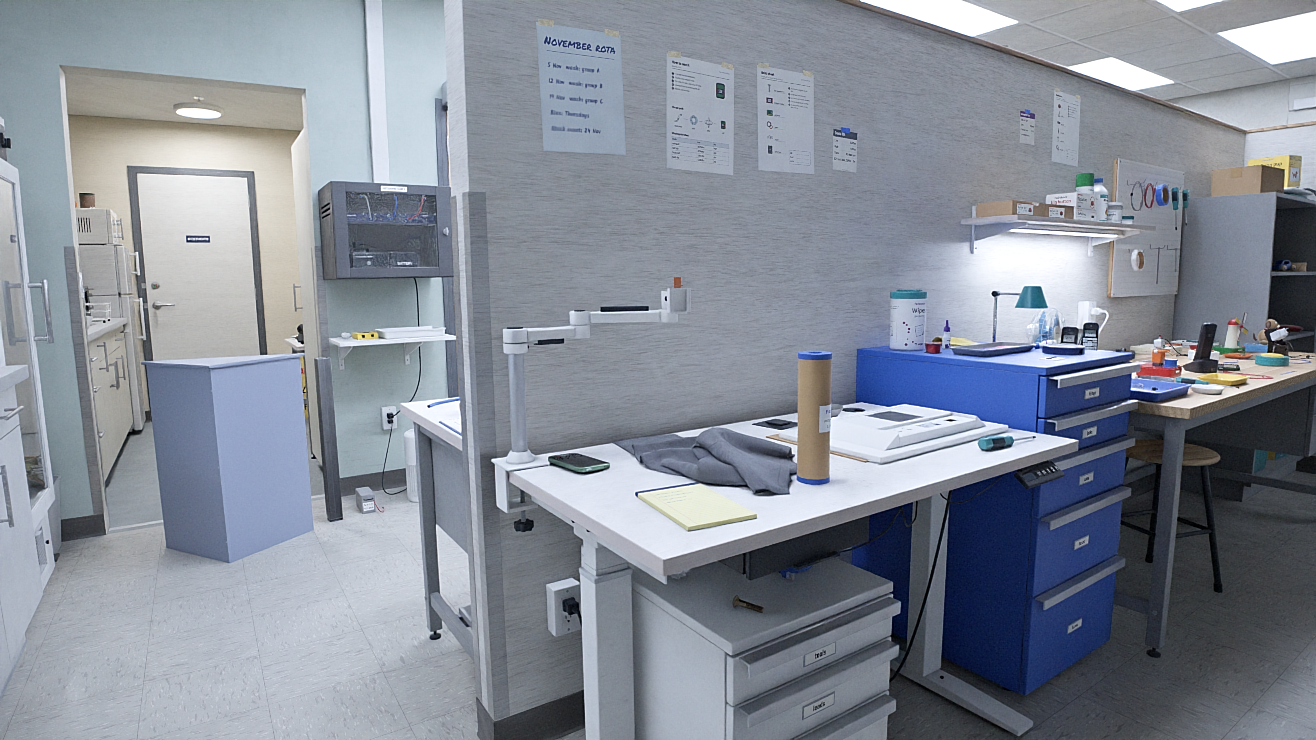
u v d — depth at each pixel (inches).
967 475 54.01
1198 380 87.22
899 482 51.94
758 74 73.99
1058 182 109.43
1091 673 76.32
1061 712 69.62
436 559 85.95
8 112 110.73
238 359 114.65
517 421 57.81
